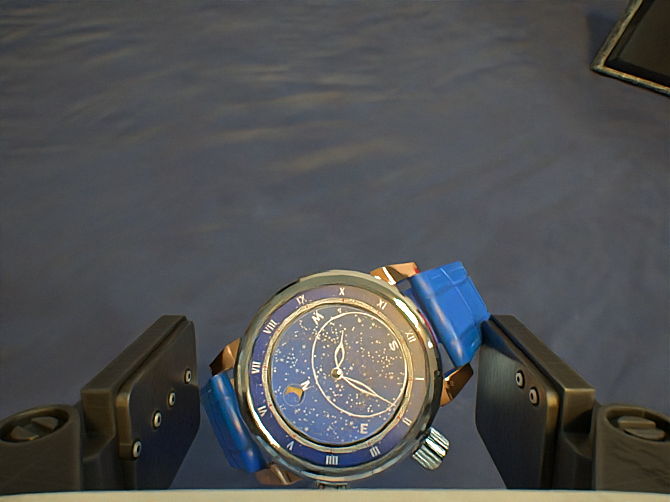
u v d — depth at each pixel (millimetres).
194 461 217
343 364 94
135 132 309
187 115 322
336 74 364
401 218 303
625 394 263
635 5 368
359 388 93
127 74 334
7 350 230
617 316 288
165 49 352
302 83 353
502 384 100
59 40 341
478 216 312
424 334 92
